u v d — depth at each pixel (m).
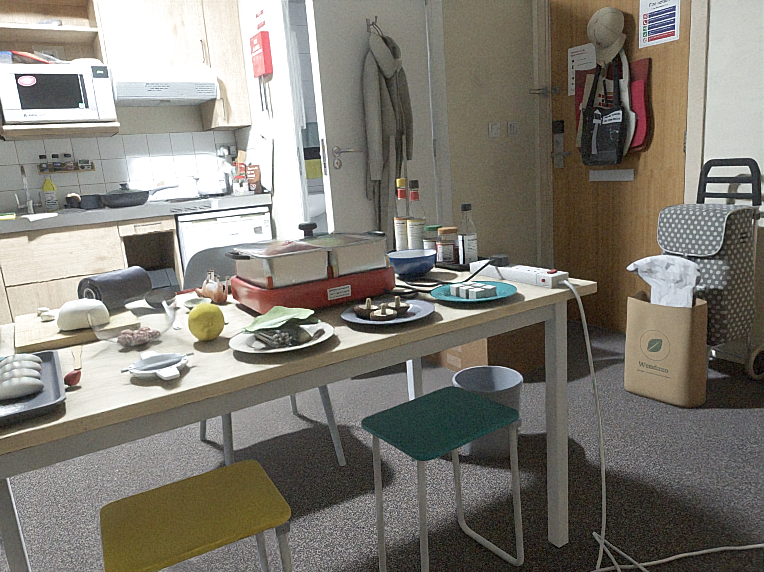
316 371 1.081
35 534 1.803
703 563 1.457
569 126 3.317
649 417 2.248
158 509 1.096
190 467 2.143
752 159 2.376
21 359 1.032
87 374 1.005
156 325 1.306
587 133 3.054
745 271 2.365
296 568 1.556
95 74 3.163
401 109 2.800
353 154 2.757
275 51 3.296
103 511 1.105
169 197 3.969
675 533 1.576
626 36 2.918
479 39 3.221
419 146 3.132
